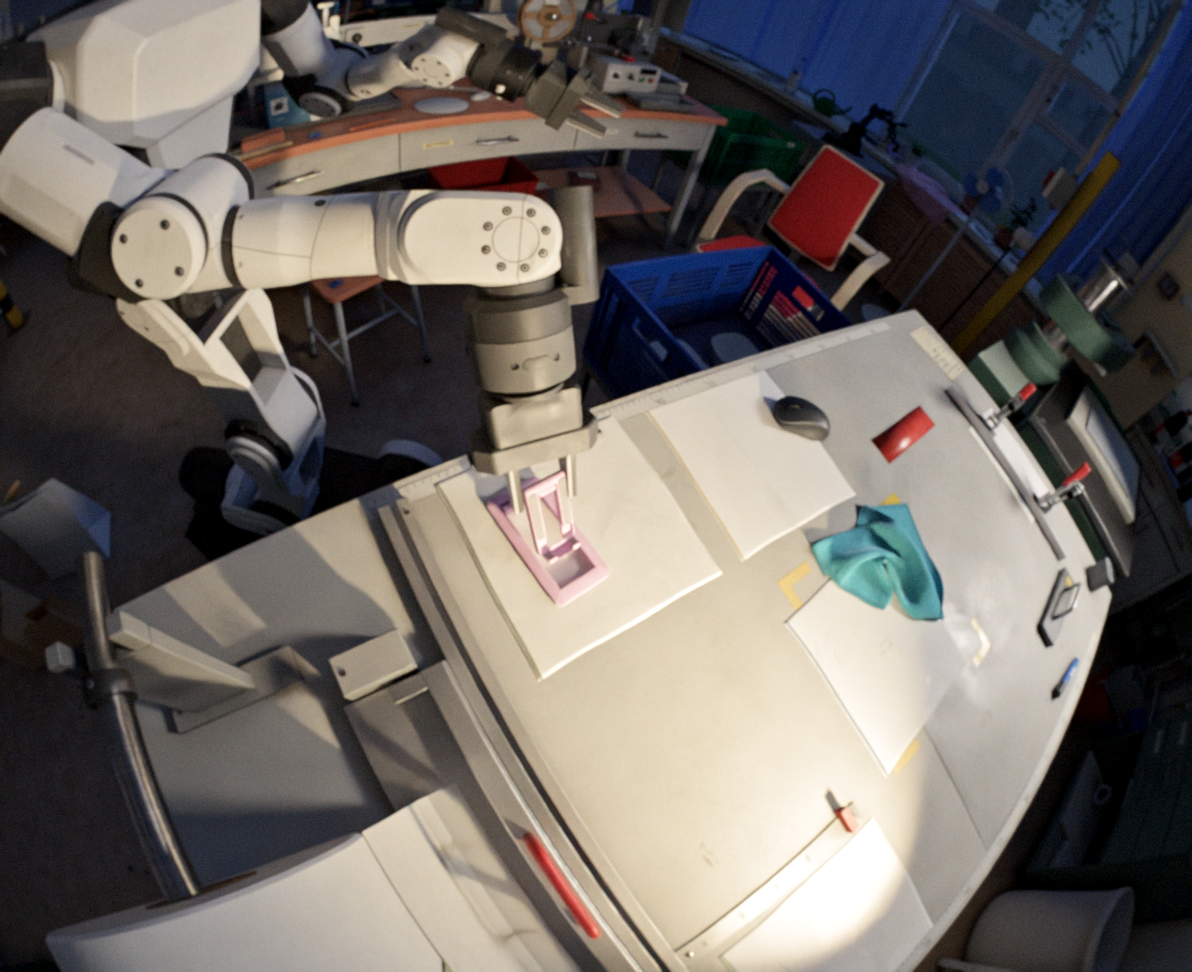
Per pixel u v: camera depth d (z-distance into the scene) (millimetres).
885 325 954
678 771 468
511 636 504
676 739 484
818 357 828
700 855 428
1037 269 1148
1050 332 1011
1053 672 620
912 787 493
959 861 446
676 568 574
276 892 157
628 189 2172
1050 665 626
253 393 664
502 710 456
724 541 606
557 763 453
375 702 434
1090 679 1488
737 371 756
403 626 486
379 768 406
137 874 751
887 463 740
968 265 2079
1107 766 1264
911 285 2461
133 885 728
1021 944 780
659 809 446
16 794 675
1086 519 834
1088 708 1421
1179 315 963
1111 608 1770
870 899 416
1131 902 565
